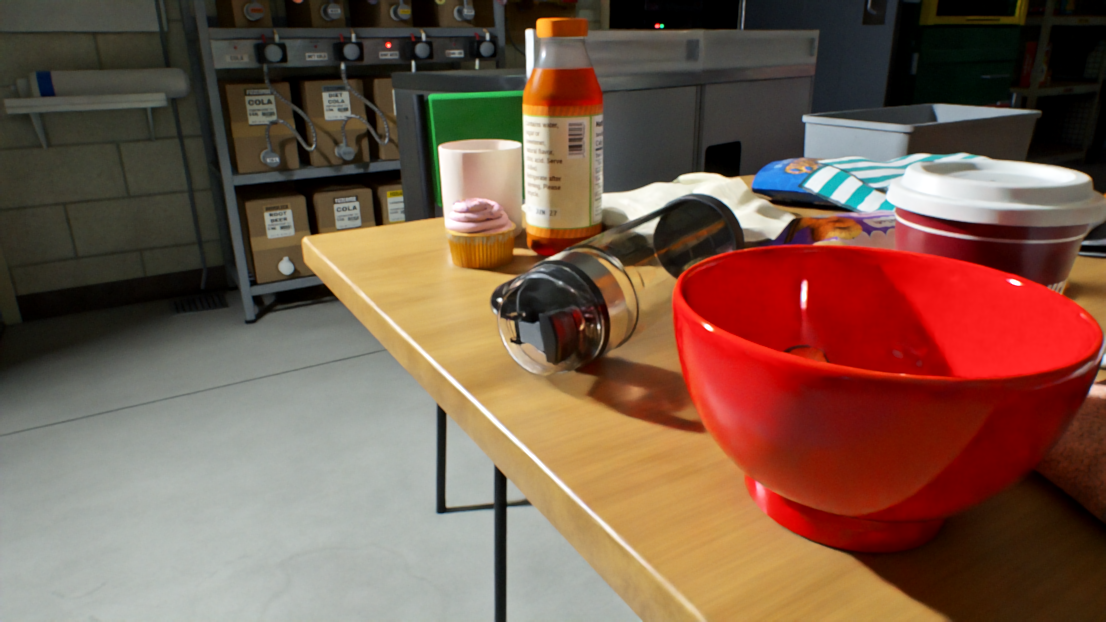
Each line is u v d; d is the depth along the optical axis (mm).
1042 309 280
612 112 1743
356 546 1399
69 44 2425
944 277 322
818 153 1603
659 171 1915
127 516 1498
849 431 222
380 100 2573
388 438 1781
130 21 2475
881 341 339
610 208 700
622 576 281
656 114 1852
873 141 1478
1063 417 224
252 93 2355
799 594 251
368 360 2223
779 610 244
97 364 2223
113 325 2534
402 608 1243
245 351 2302
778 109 2228
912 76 3596
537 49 1543
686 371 277
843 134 1536
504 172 675
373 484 1596
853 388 216
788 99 2252
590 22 3407
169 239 2747
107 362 2236
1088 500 281
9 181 2446
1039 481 312
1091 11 5622
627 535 282
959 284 317
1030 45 4772
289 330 2467
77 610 1249
